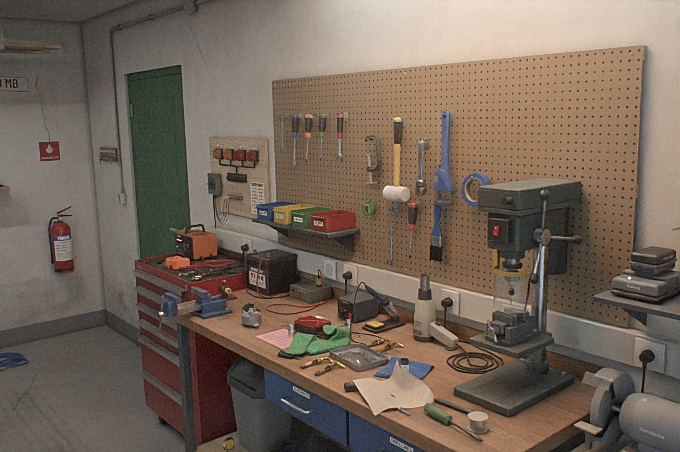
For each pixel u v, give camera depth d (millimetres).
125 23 4417
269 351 2302
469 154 2236
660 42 1721
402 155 2488
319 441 2876
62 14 4671
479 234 2246
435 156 2358
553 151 1983
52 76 4986
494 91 2124
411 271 2529
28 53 4529
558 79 1940
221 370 3160
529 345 1831
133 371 4467
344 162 2761
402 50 2452
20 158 4908
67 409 3896
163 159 4251
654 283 1595
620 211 1841
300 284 2975
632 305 1593
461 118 2244
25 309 5057
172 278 3157
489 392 1860
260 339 2428
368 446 1885
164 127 4180
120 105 4663
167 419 3433
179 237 3593
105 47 4750
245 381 2914
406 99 2435
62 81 5038
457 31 2240
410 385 1937
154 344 3396
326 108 2810
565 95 1929
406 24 2420
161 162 4281
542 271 1932
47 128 5007
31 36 4857
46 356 4784
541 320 1957
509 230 1771
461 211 2296
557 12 1941
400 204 2530
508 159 2115
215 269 3305
